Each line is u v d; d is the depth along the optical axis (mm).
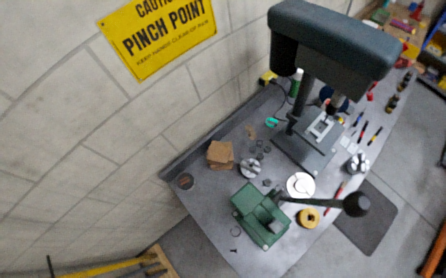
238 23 544
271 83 862
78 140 434
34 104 299
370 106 869
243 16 536
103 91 405
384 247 1105
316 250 1254
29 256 526
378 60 270
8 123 274
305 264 1219
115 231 907
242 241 688
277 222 342
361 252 1145
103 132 479
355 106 890
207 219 762
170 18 394
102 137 487
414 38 1083
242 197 449
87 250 831
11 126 282
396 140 1529
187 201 820
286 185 770
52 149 389
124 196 752
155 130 626
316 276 1148
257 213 421
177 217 1471
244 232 705
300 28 371
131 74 430
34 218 456
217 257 1389
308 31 360
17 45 218
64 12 244
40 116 323
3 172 311
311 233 645
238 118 930
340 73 378
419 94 1712
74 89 349
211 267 1352
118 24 326
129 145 584
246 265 635
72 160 455
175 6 380
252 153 881
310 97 979
